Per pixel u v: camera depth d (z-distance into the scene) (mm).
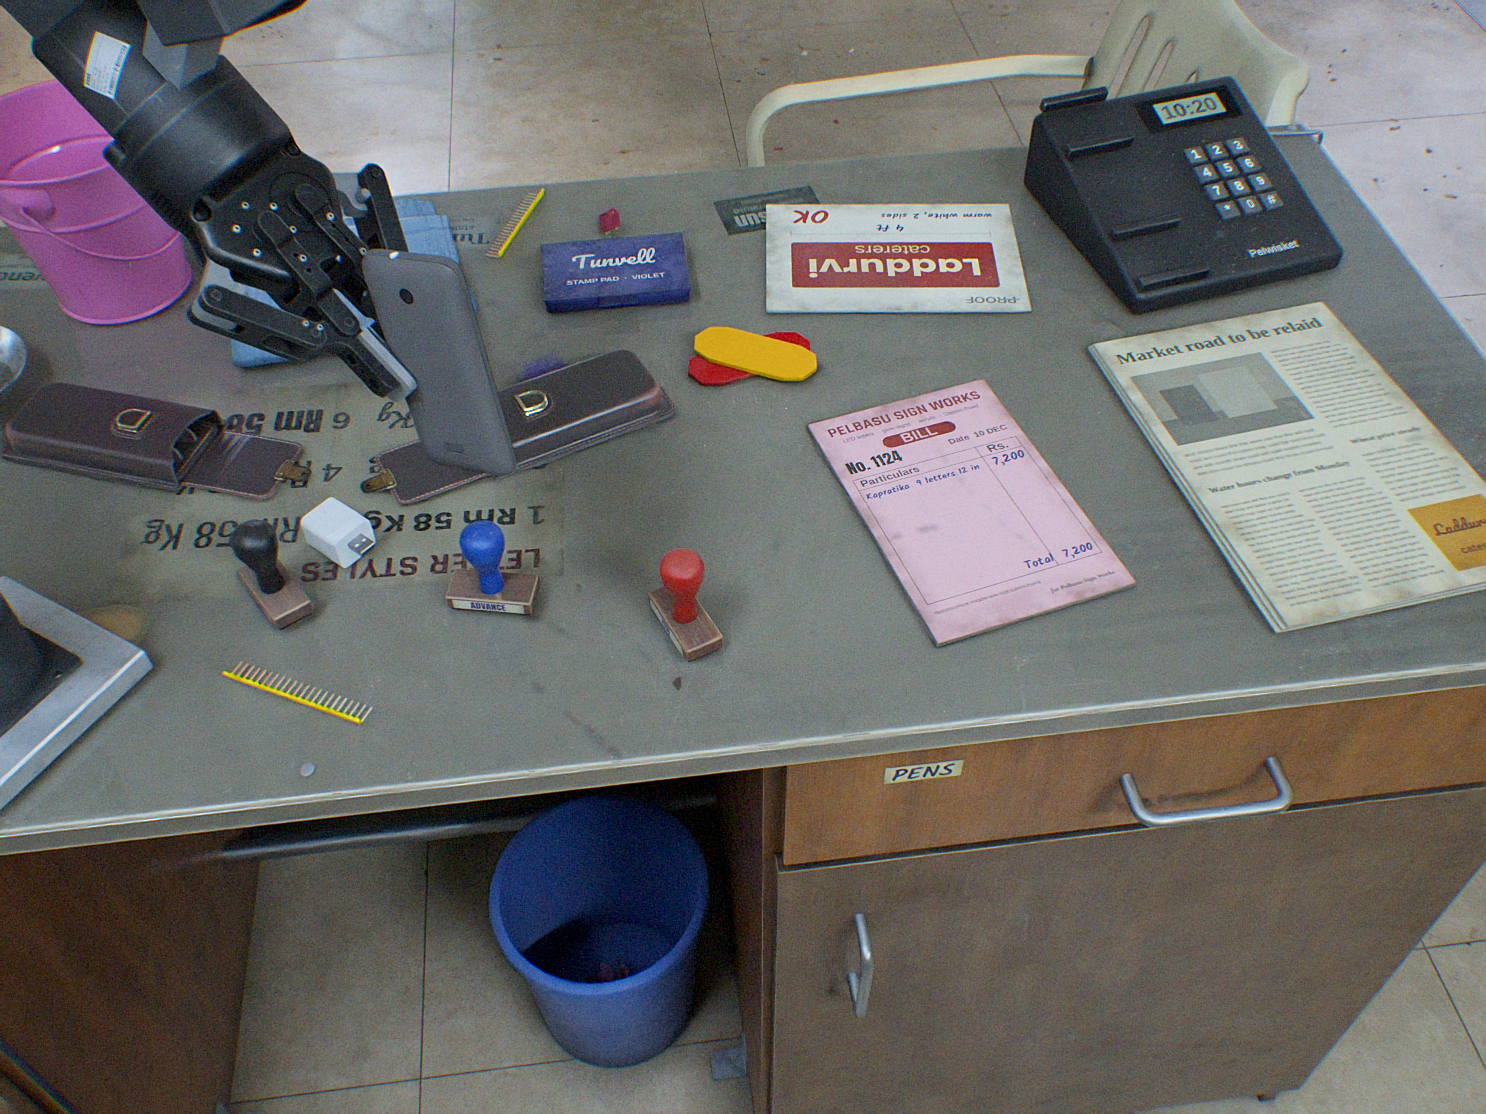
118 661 810
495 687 822
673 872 1497
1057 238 1131
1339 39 3099
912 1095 1278
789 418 983
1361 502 904
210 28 532
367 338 660
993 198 1171
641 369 981
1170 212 1078
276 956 1615
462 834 1588
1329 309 1063
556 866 1504
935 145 2813
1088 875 981
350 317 656
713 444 966
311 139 2853
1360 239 1125
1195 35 1509
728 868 1482
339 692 821
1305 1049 1323
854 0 3253
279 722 807
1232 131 1122
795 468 948
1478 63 3019
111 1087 1196
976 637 845
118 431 940
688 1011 1537
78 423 948
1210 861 989
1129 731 840
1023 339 1042
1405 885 1065
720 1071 1514
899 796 863
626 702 814
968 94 2951
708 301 1078
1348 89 2949
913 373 1016
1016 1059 1242
